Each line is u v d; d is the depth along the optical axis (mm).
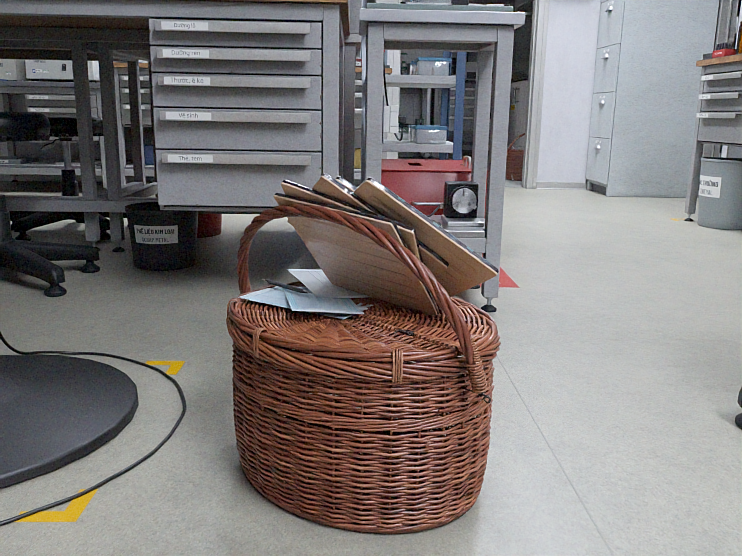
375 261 940
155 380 1378
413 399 836
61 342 1589
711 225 3430
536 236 3106
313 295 1030
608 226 3429
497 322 1806
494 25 1729
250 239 1028
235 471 1036
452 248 864
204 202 1809
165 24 1675
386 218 845
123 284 2123
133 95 3054
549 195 4722
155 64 1728
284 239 2918
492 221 1841
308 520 916
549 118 5006
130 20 2109
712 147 4632
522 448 1125
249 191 1806
